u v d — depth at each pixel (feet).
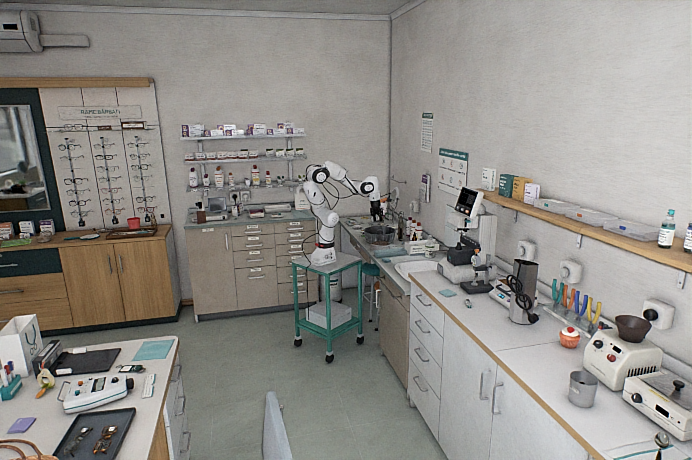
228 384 9.854
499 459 5.647
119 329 12.429
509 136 7.836
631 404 4.474
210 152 12.403
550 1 6.576
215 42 12.185
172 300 12.404
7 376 5.635
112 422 5.119
